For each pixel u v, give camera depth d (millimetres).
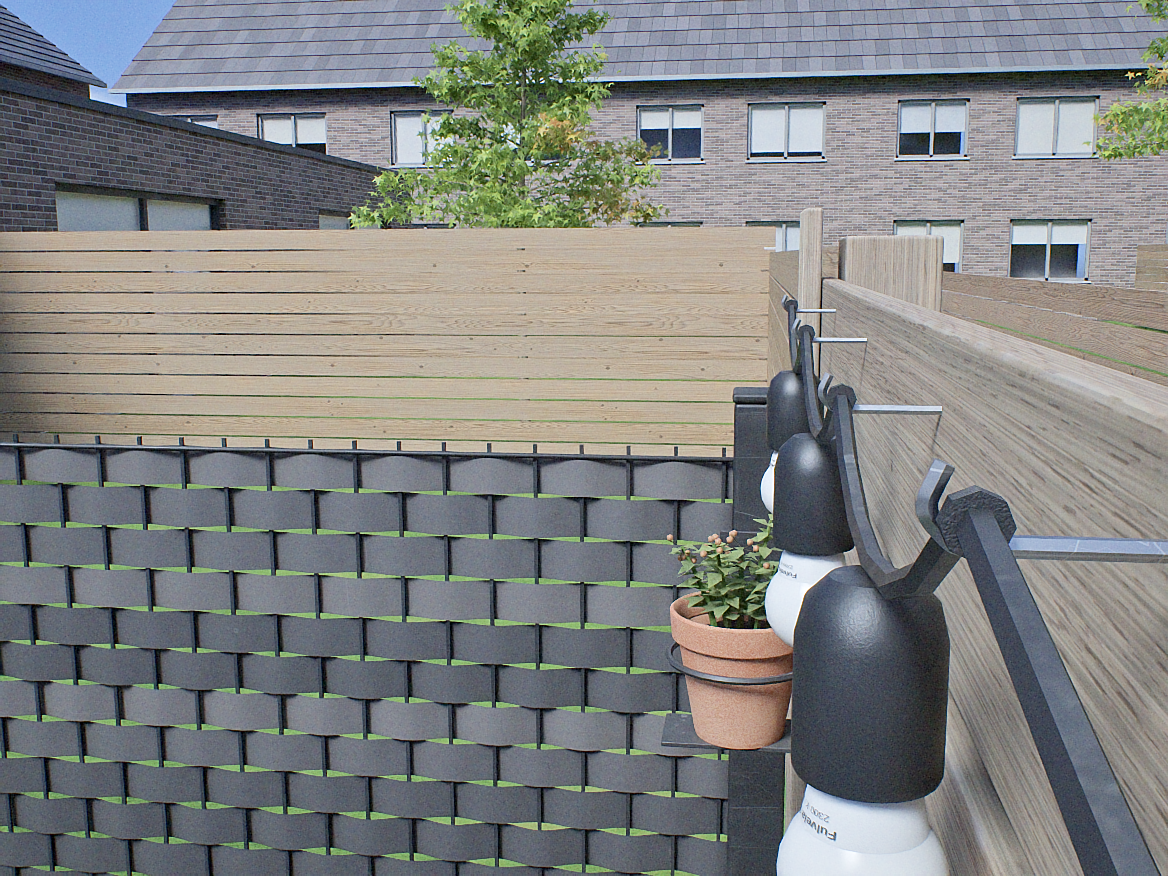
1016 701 282
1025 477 277
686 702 1243
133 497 1294
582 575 1228
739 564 914
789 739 927
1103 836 97
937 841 296
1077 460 233
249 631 1295
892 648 273
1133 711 197
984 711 318
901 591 222
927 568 191
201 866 1358
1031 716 117
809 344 637
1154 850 186
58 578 1323
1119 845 96
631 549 1225
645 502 1208
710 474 1200
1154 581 188
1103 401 218
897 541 506
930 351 424
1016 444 286
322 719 1296
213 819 1337
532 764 1271
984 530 153
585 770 1273
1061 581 244
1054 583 249
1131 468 201
